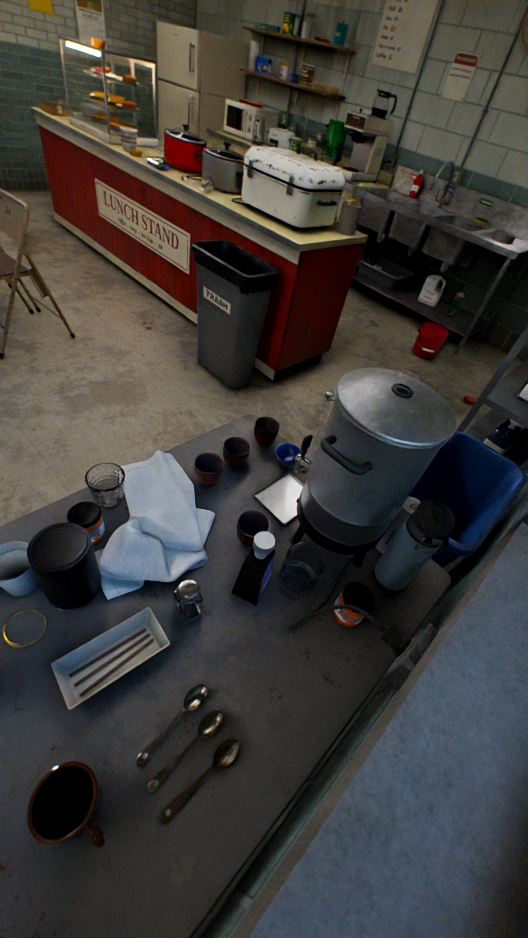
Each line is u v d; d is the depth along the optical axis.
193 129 4.480
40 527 0.860
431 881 0.315
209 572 0.859
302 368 2.931
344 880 0.306
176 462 1.052
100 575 0.784
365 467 0.637
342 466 0.701
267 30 4.050
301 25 3.932
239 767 0.632
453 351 3.661
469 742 0.390
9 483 1.787
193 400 2.450
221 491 1.024
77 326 2.794
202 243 2.263
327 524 0.803
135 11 4.320
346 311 3.856
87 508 0.823
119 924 0.499
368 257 4.122
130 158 2.763
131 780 0.597
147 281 3.295
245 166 2.248
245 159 2.229
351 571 0.926
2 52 3.828
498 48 3.030
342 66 3.770
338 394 0.670
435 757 0.375
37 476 1.841
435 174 3.661
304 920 0.288
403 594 0.909
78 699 0.655
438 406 0.674
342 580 0.905
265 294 2.210
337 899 0.298
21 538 0.834
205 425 2.307
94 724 0.636
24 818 0.549
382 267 4.215
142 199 2.911
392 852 0.322
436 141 3.551
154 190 2.774
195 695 0.688
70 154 3.355
